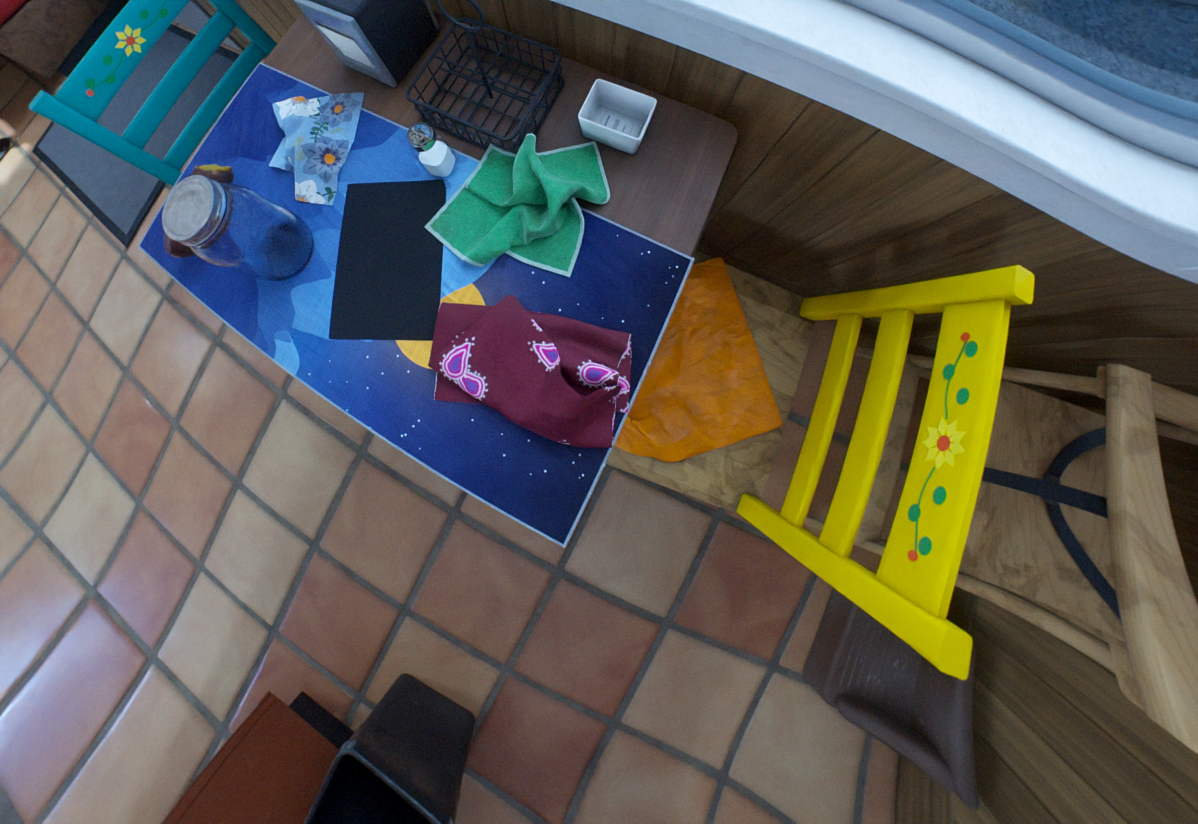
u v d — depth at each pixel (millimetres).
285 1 1027
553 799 841
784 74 513
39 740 938
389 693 861
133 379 1252
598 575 1031
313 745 809
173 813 656
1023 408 651
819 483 1067
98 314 1330
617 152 583
